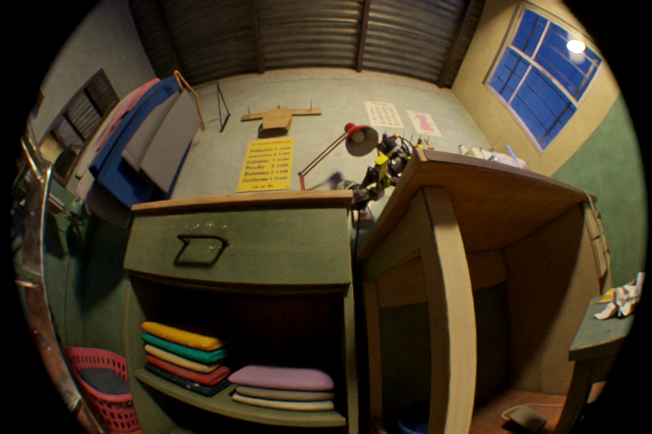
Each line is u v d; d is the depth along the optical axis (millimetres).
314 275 328
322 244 351
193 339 309
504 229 442
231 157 907
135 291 322
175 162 676
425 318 621
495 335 567
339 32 1057
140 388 210
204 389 262
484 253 686
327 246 349
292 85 1221
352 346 296
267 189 822
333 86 1222
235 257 334
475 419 337
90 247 638
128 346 239
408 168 234
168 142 608
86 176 315
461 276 192
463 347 157
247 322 596
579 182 381
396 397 496
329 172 870
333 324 609
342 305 350
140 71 830
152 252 325
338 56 1267
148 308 358
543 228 453
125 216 565
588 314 92
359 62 1259
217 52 1089
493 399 402
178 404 318
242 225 361
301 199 374
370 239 449
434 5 689
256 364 389
